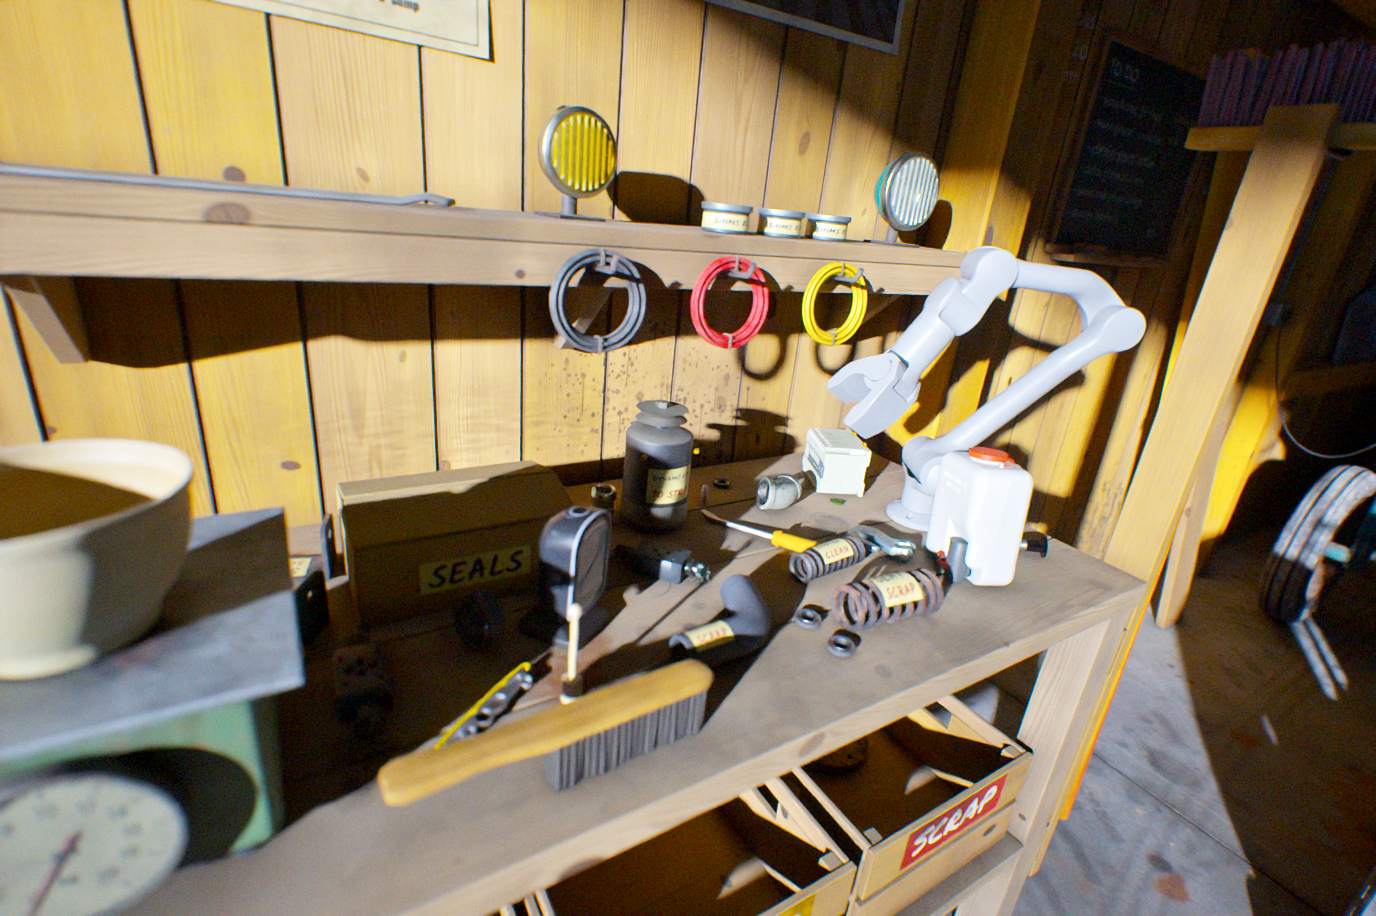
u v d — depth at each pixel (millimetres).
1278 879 1541
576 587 719
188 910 447
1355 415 3833
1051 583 992
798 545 985
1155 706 2084
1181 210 1937
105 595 391
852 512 1162
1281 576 2434
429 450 1020
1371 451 4266
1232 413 2781
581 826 535
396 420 978
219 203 606
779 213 994
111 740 401
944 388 1431
